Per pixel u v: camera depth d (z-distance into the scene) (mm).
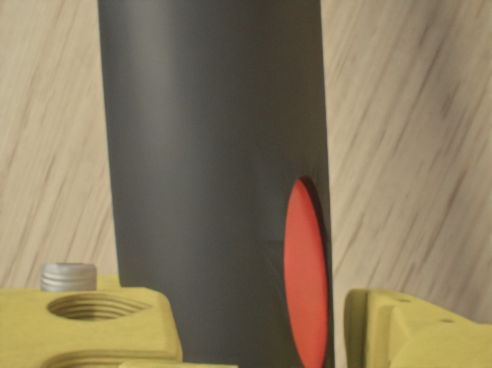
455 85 161
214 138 112
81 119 227
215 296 109
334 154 177
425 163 164
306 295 116
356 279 171
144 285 112
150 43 114
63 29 235
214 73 113
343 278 173
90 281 63
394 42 170
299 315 114
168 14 114
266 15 117
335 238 175
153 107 113
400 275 165
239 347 108
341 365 172
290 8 120
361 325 126
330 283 120
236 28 115
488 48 158
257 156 113
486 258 155
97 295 60
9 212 244
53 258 230
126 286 116
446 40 163
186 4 114
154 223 112
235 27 115
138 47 115
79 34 231
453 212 160
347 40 177
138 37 115
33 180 238
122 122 116
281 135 115
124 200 116
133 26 116
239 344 109
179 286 110
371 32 174
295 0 121
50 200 233
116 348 51
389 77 170
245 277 110
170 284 110
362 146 173
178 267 110
